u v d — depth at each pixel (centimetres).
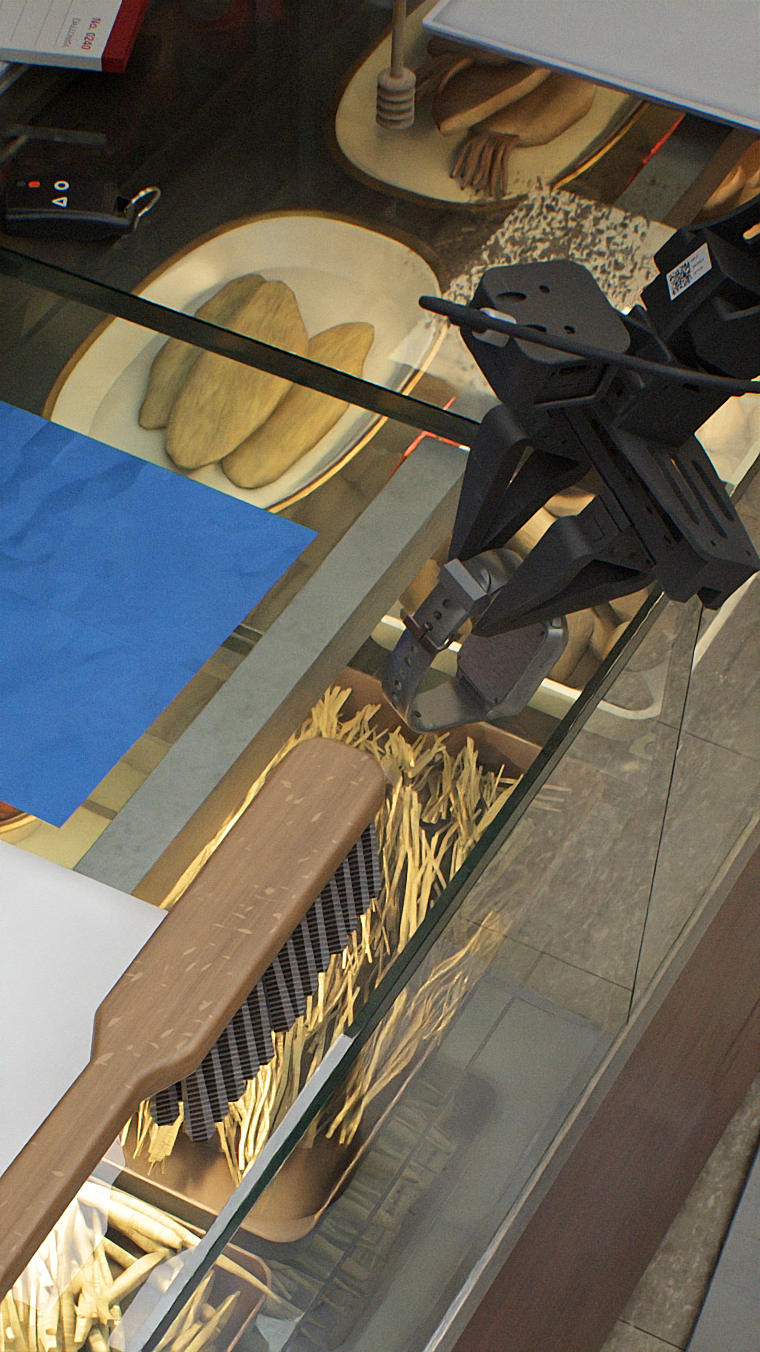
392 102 133.8
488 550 105.9
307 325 156.3
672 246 96.2
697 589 97.2
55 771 107.6
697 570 96.1
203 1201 118.7
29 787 107.0
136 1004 92.3
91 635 112.4
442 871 125.7
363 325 155.1
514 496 105.0
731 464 144.9
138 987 92.7
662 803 160.3
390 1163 138.0
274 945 94.5
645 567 101.5
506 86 165.8
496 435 101.4
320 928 99.6
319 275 159.2
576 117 167.7
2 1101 97.5
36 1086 98.0
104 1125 89.2
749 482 145.3
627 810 159.9
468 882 130.3
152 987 92.7
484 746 133.2
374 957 121.9
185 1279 116.0
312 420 149.3
